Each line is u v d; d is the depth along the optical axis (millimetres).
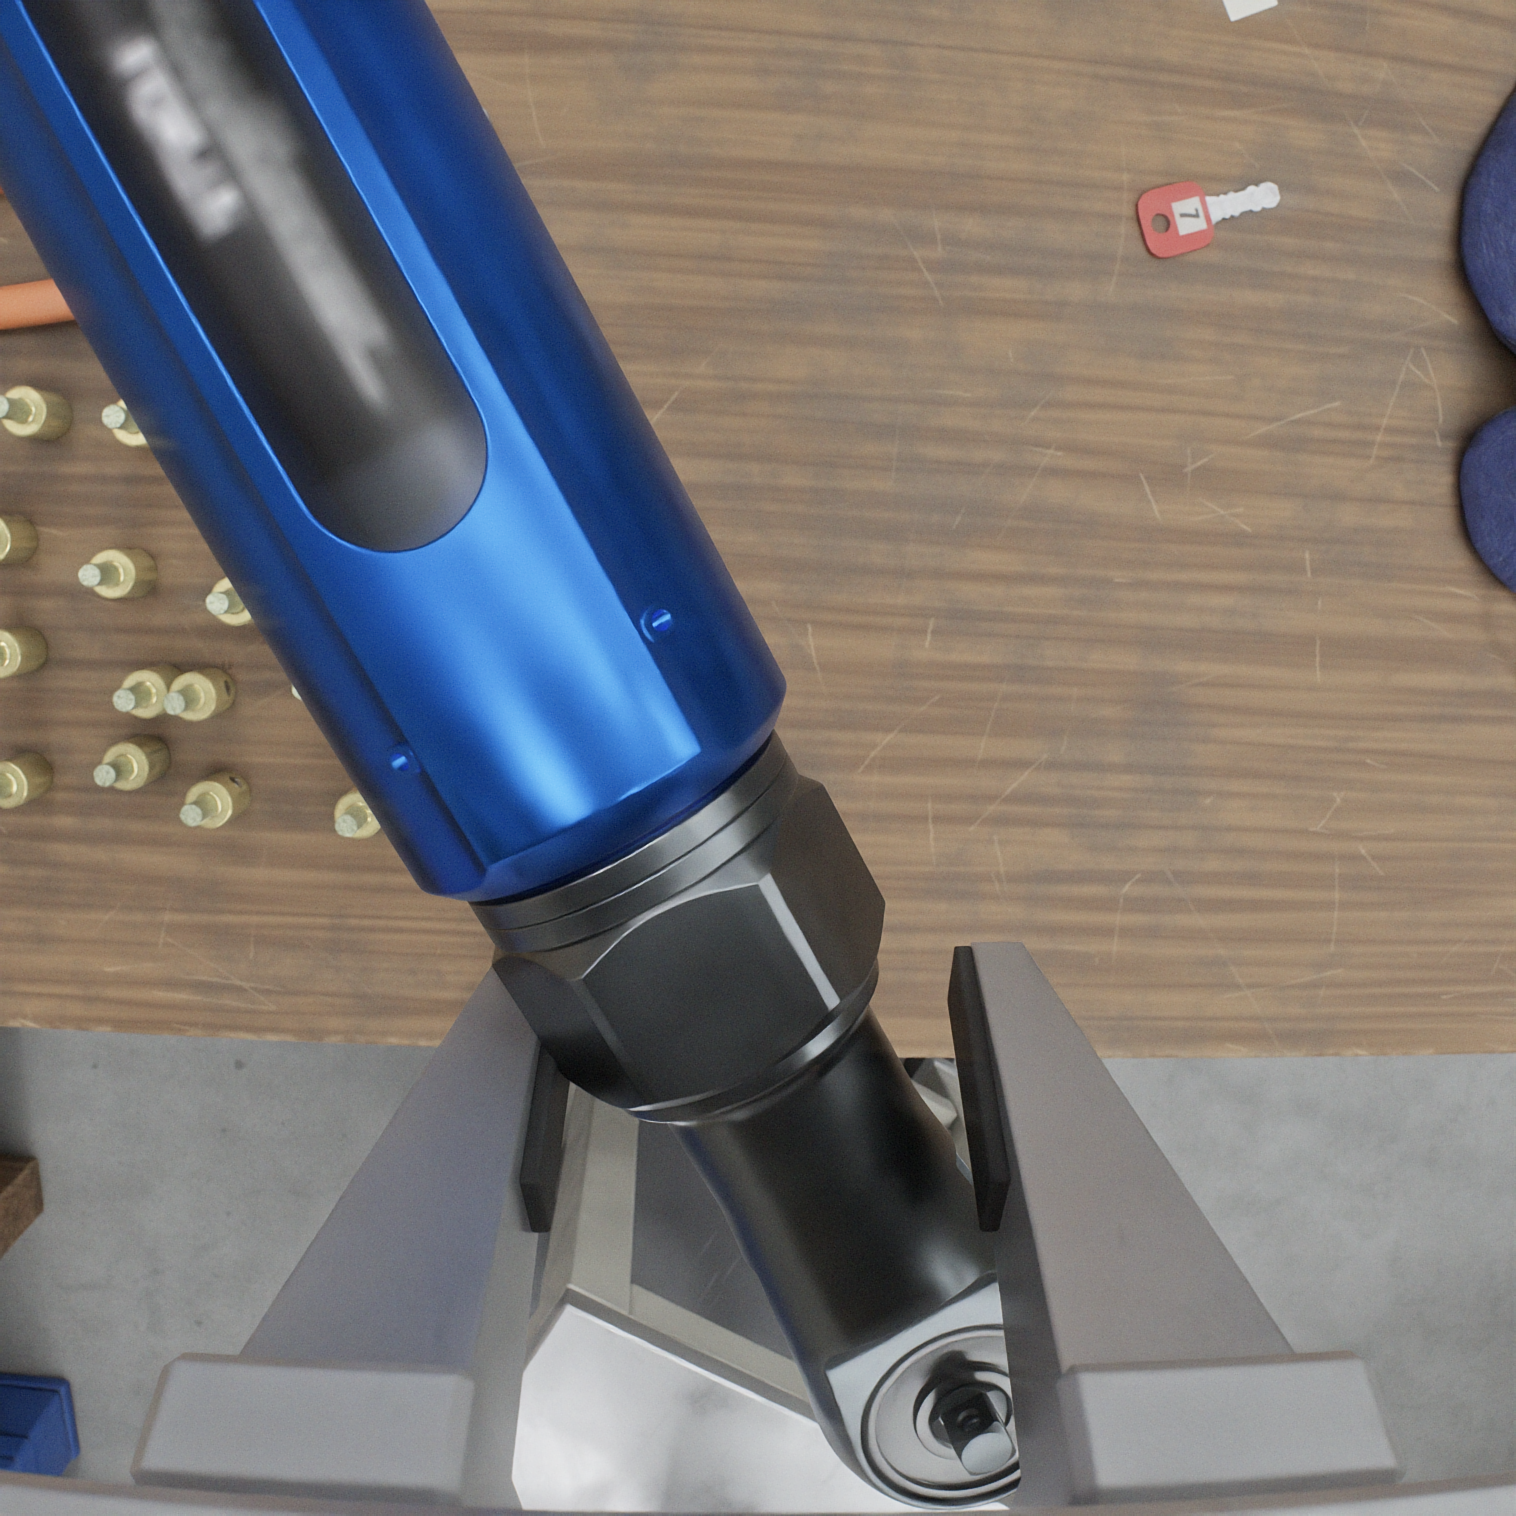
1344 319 425
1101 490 430
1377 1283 1453
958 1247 135
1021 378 422
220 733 426
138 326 100
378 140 97
